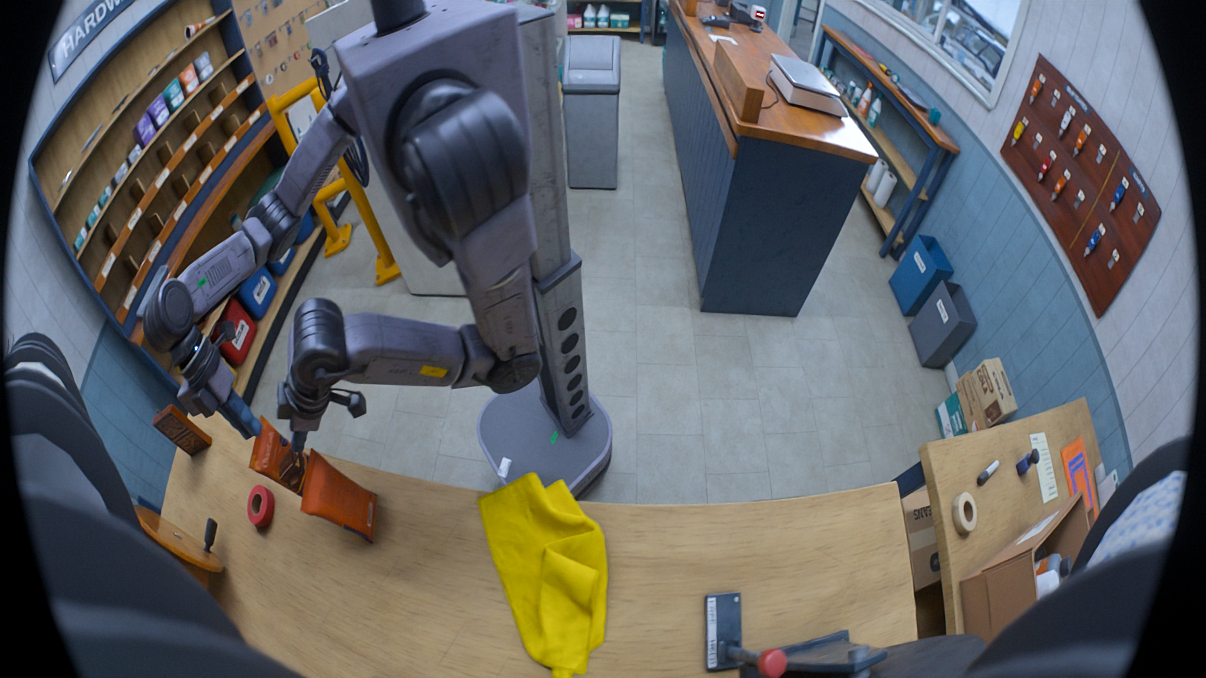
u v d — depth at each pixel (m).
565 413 1.132
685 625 0.441
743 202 1.352
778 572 0.470
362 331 0.372
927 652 0.210
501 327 0.459
